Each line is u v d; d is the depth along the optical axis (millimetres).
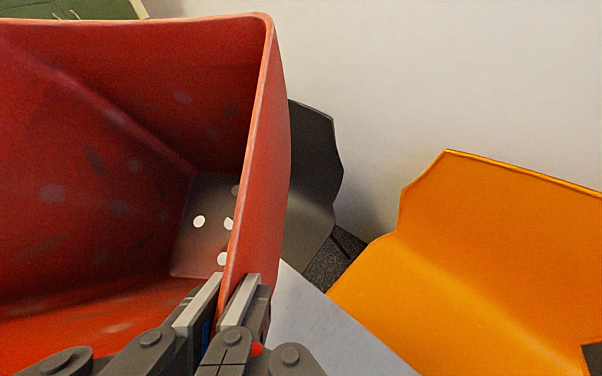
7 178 190
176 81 205
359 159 913
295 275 460
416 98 636
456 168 556
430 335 643
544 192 492
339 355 380
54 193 209
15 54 197
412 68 598
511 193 526
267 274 173
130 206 256
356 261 747
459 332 643
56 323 174
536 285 587
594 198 454
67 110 219
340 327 401
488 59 507
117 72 206
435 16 515
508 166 501
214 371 69
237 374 68
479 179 545
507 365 596
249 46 170
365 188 1002
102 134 239
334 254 1274
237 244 110
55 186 210
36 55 202
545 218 511
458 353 618
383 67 639
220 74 193
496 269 634
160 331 81
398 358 372
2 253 189
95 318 179
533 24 450
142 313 185
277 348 76
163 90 215
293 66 832
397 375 361
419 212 684
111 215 242
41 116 206
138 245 262
